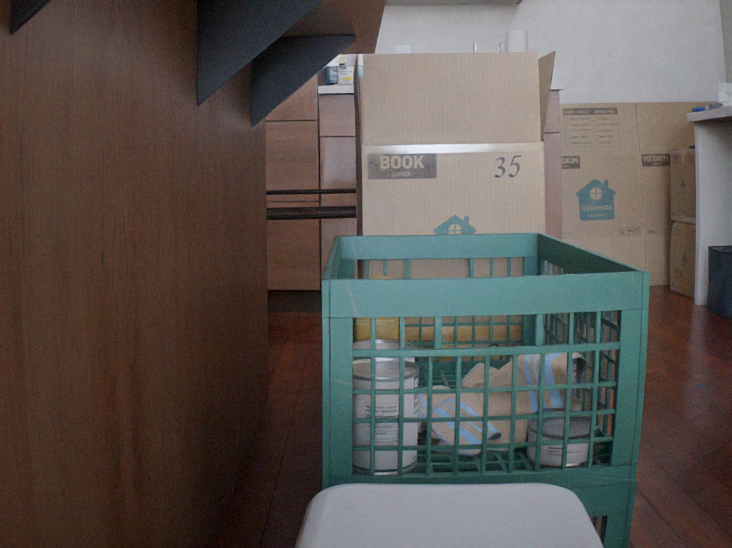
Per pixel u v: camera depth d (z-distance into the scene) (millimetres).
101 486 579
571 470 706
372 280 743
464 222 1220
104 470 590
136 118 729
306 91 2912
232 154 1326
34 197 483
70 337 536
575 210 3255
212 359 1092
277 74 1599
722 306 2381
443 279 735
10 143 449
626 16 3377
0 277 428
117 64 670
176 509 829
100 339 602
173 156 881
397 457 758
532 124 1216
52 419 491
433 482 723
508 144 1220
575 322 956
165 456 793
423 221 1227
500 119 1222
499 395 881
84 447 548
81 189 572
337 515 581
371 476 734
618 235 3209
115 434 626
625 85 3361
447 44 3471
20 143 463
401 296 739
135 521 665
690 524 950
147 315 749
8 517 407
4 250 435
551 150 2790
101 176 621
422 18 3491
